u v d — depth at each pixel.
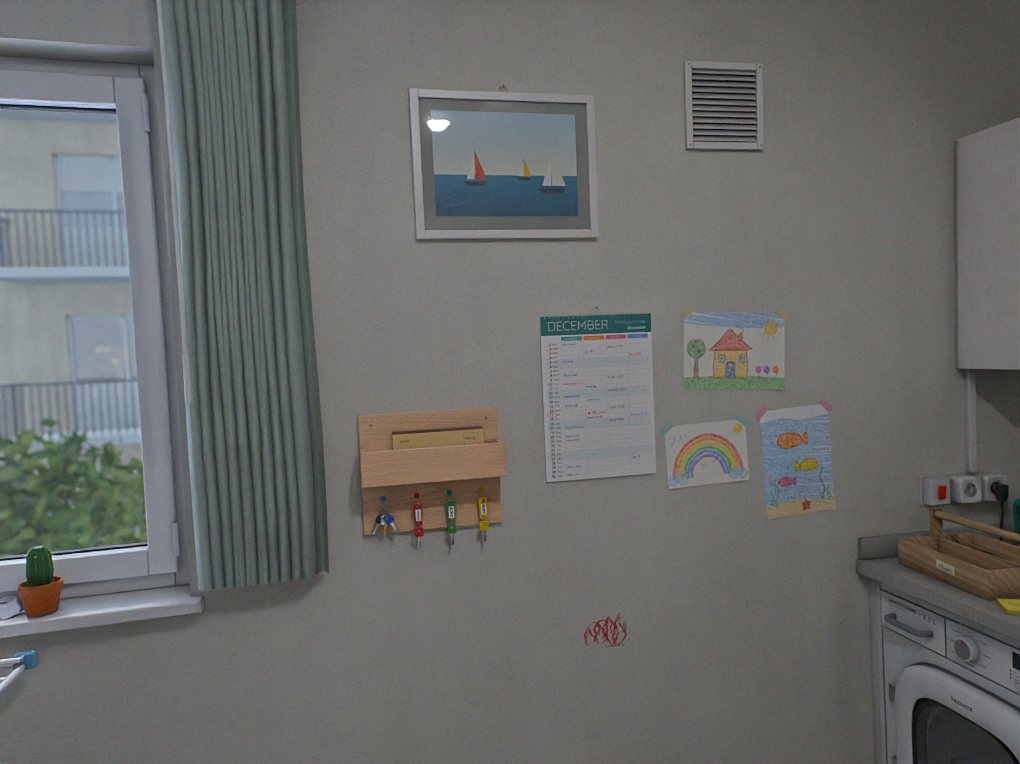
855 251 2.056
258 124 1.627
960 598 1.761
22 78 1.643
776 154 1.989
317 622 1.759
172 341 1.751
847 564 2.089
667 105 1.912
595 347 1.886
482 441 1.804
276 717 1.746
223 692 1.717
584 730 1.926
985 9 2.118
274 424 1.651
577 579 1.906
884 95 2.056
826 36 2.008
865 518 2.096
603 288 1.891
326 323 1.737
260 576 1.657
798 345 2.027
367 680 1.791
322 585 1.758
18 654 1.546
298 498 1.678
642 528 1.942
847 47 2.024
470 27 1.788
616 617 1.934
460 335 1.811
